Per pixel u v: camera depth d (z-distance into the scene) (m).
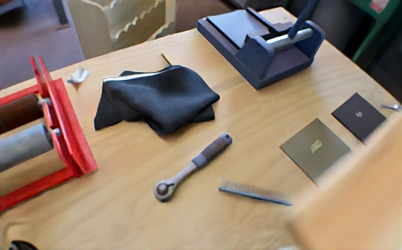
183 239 0.388
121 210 0.403
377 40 1.890
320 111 0.593
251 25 0.725
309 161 0.498
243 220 0.417
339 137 0.552
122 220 0.394
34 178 0.413
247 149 0.504
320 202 0.105
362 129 0.570
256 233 0.406
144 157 0.466
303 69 0.683
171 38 0.695
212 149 0.469
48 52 1.848
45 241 0.356
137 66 0.611
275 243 0.399
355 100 0.628
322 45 0.774
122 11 1.585
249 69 0.596
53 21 2.099
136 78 0.561
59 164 0.436
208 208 0.423
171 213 0.410
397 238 0.103
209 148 0.470
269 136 0.530
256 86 0.598
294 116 0.573
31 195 0.385
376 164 0.128
